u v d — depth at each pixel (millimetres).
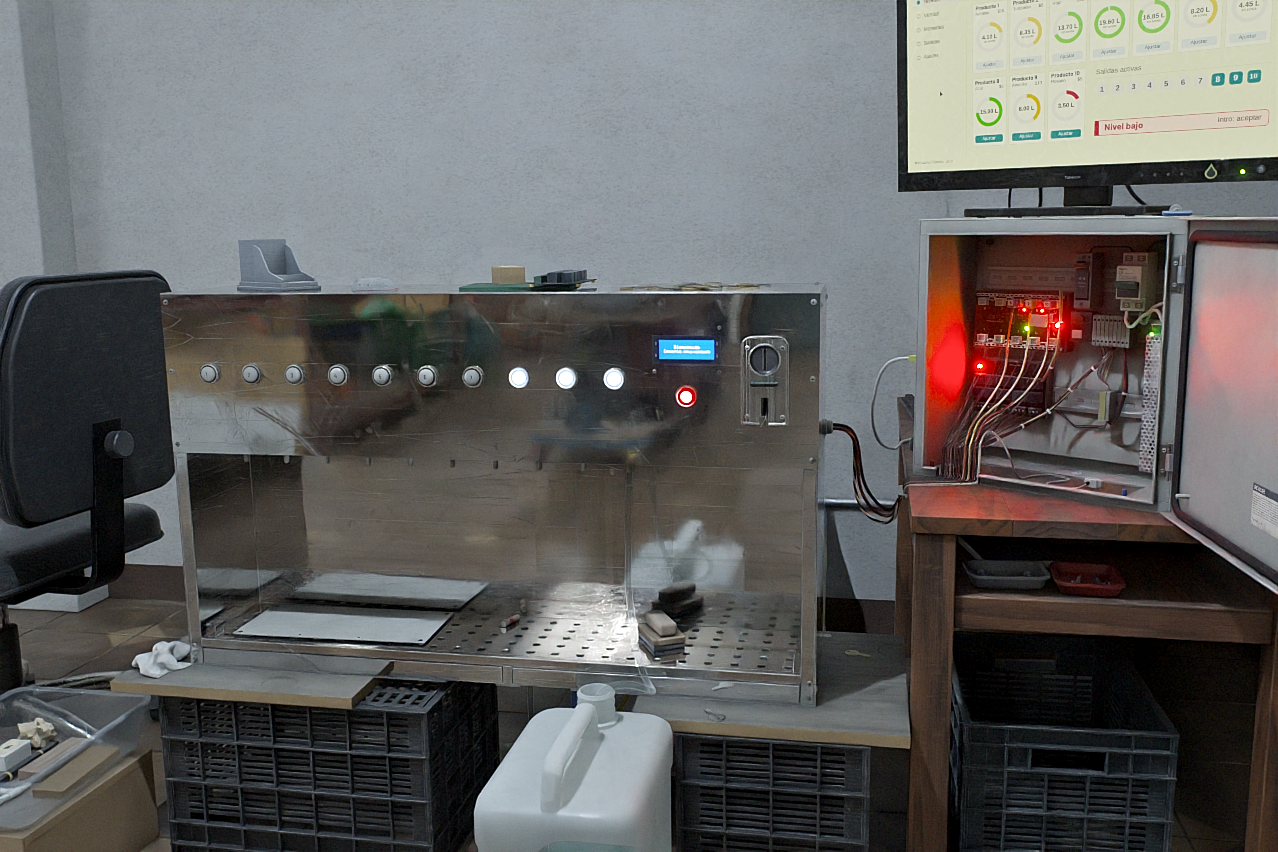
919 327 1808
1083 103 1676
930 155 1856
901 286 2649
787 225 2675
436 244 2847
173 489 3105
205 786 1835
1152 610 1566
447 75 2771
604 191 2744
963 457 1955
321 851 1818
